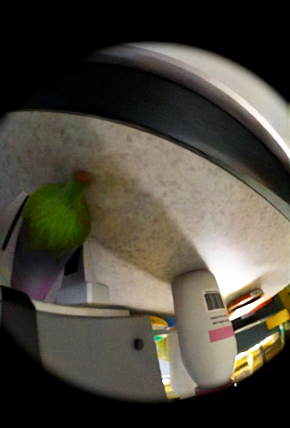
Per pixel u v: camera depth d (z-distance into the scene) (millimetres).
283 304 1423
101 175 68
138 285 141
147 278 132
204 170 69
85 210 53
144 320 66
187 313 96
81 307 54
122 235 95
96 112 396
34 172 62
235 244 108
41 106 139
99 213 83
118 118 673
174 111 136
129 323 56
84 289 54
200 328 81
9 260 117
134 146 60
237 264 130
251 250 117
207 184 74
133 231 93
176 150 62
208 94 56
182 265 120
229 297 201
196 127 176
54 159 59
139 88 88
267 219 93
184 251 108
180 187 75
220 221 91
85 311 54
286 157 67
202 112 95
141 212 84
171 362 264
